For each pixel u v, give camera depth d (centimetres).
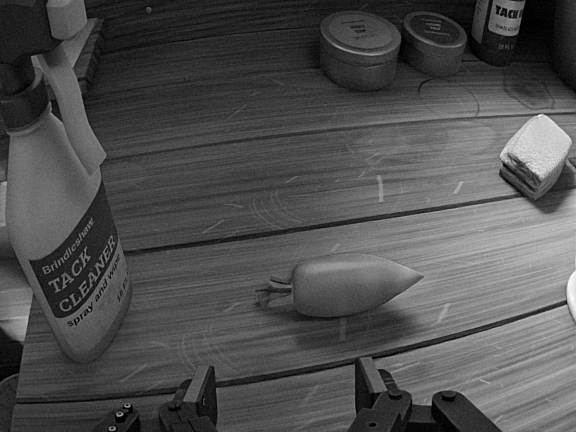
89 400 32.6
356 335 36.5
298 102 56.6
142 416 31.7
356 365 19.0
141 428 14.5
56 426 30.6
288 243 42.5
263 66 62.0
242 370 34.5
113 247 33.7
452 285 39.5
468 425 12.5
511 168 47.5
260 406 32.7
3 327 100.7
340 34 58.3
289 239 42.8
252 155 50.2
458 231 43.5
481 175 48.8
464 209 45.4
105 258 32.6
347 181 47.7
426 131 53.5
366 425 12.2
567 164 50.6
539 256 41.4
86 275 30.6
